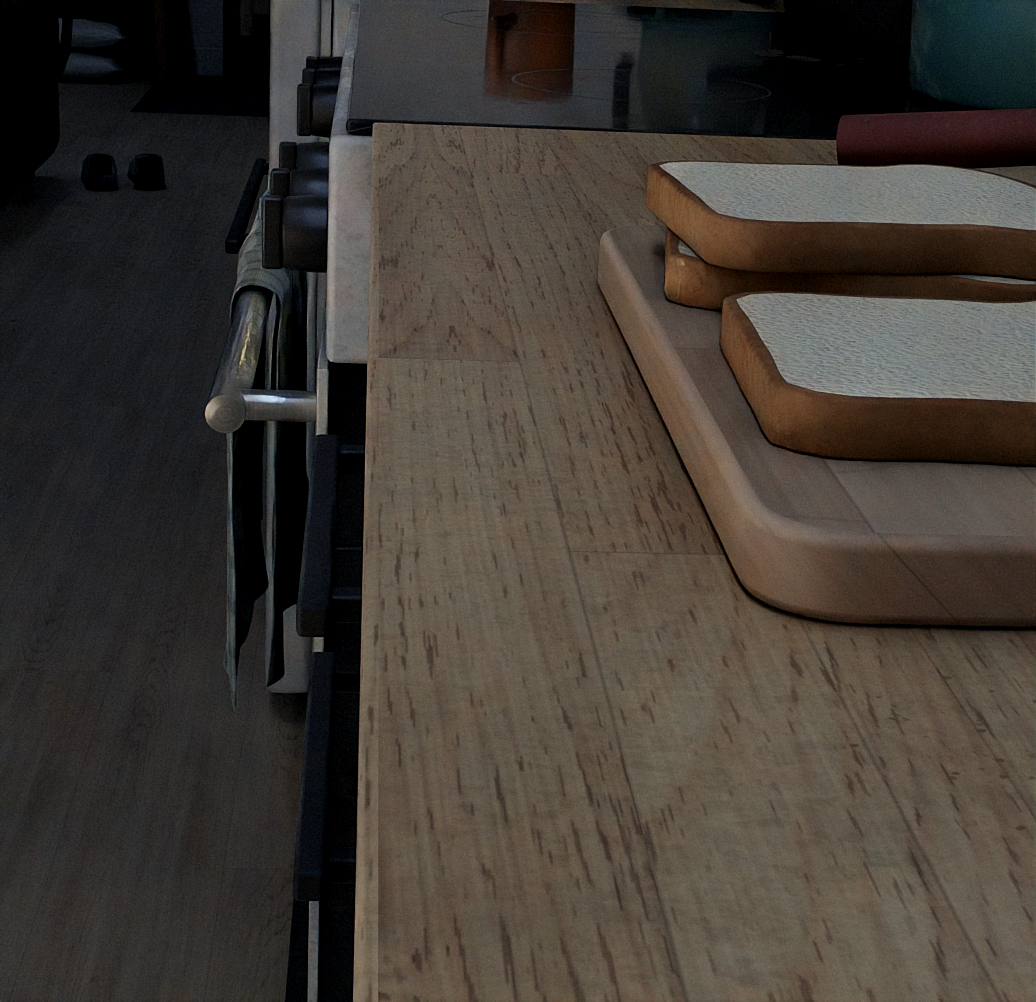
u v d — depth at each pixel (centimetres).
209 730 240.6
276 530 134.4
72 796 222.9
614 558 39.4
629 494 43.3
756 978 25.1
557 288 62.5
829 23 145.5
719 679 34.0
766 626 36.4
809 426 40.3
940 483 39.2
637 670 34.2
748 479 38.8
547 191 79.3
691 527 41.4
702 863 27.8
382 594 37.0
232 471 133.8
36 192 570.8
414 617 36.0
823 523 36.5
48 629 267.8
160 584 285.4
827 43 144.6
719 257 51.6
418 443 46.1
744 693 33.5
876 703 33.3
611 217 74.6
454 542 39.9
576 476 44.3
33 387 379.0
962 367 42.8
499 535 40.4
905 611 36.4
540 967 25.1
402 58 122.1
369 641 34.8
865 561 36.0
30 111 533.0
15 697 246.9
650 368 50.4
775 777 30.5
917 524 36.7
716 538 40.8
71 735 237.5
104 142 662.5
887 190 56.5
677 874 27.5
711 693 33.4
